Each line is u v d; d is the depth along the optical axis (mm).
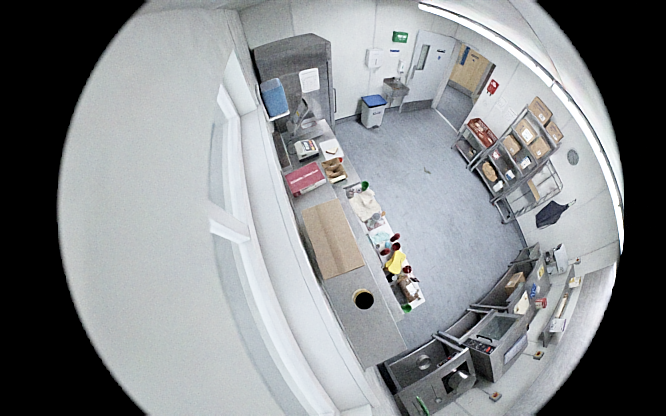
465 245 2431
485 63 2800
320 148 2018
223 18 326
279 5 978
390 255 1575
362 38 1788
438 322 1999
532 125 1431
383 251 1465
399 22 1563
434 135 3318
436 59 2287
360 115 3390
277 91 1076
